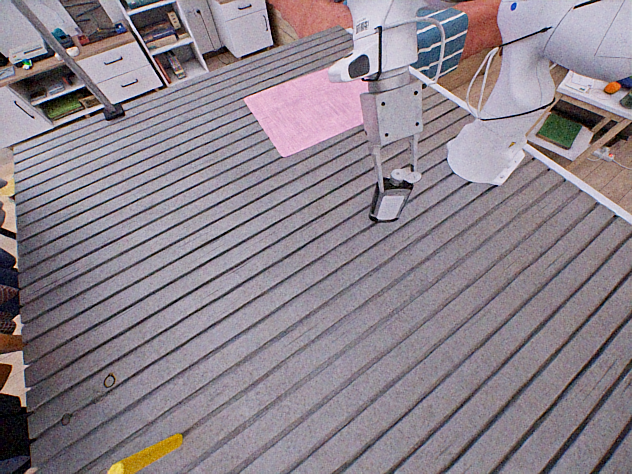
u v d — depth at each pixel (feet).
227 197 2.123
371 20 1.012
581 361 1.468
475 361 1.488
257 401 1.422
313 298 1.695
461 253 1.821
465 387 1.426
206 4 7.517
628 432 1.303
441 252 1.829
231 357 1.535
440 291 1.694
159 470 1.284
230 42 7.700
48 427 1.383
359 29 1.061
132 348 1.575
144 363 1.529
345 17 5.647
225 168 2.277
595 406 1.392
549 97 1.514
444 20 5.346
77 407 1.424
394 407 1.391
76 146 2.479
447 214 1.982
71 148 2.467
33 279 1.810
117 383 1.481
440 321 1.602
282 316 1.644
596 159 5.985
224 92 2.830
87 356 1.554
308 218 1.998
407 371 1.508
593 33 1.121
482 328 1.574
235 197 2.117
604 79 1.216
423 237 1.934
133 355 1.552
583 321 1.611
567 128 5.496
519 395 1.407
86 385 1.477
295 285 1.741
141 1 5.957
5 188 3.628
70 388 1.498
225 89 2.857
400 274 1.758
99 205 2.143
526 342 1.543
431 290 1.699
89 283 1.785
